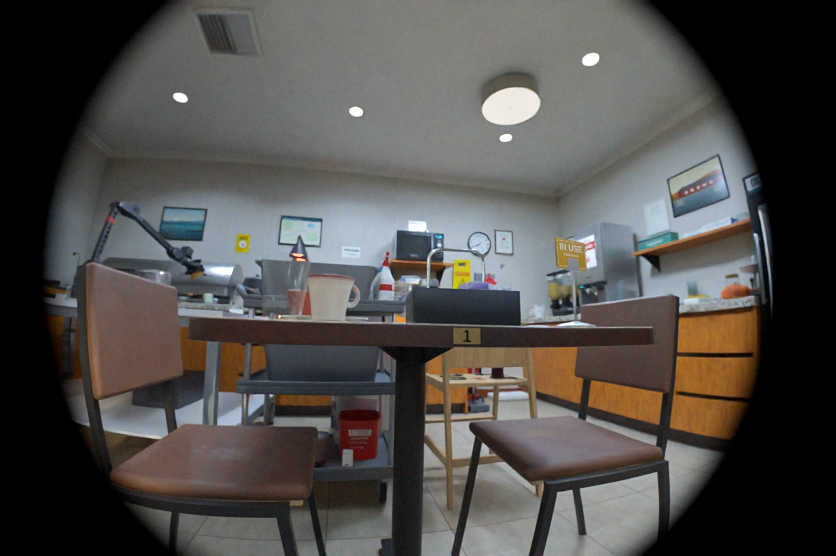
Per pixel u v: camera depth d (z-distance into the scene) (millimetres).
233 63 2154
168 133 2967
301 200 3534
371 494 1346
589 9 1654
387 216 3703
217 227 3302
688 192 2401
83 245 2905
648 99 2357
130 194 3159
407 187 3816
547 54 2051
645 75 2107
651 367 766
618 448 704
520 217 4058
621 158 3151
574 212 3902
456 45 2035
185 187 3298
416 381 756
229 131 3005
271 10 1745
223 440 721
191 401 1839
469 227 3888
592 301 3068
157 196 3219
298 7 1740
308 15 1802
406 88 2466
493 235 3935
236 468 576
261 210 3427
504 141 3143
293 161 3551
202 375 2001
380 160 3581
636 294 2823
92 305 504
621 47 1897
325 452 1336
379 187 3745
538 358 3418
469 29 1902
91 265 514
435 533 1059
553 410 2924
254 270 3307
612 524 1028
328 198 3599
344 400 1808
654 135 2719
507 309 483
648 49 1861
